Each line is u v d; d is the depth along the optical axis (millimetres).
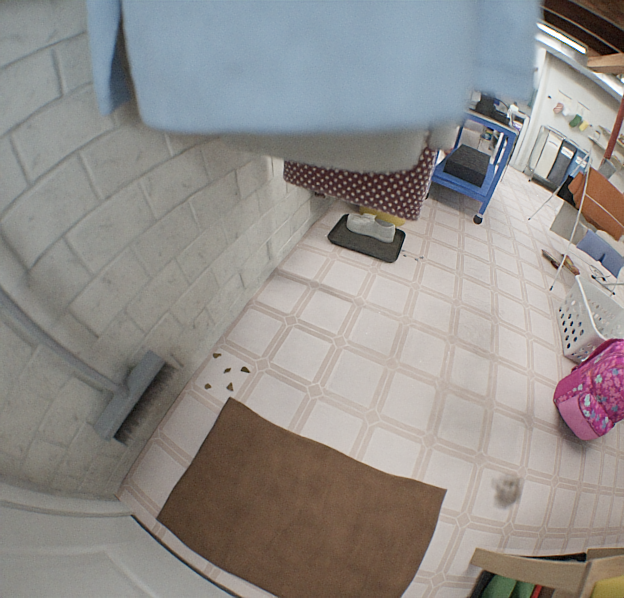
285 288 1115
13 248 214
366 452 715
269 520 591
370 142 309
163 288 608
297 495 638
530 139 2062
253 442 731
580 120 1236
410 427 755
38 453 305
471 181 1397
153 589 278
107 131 293
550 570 165
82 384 434
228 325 991
